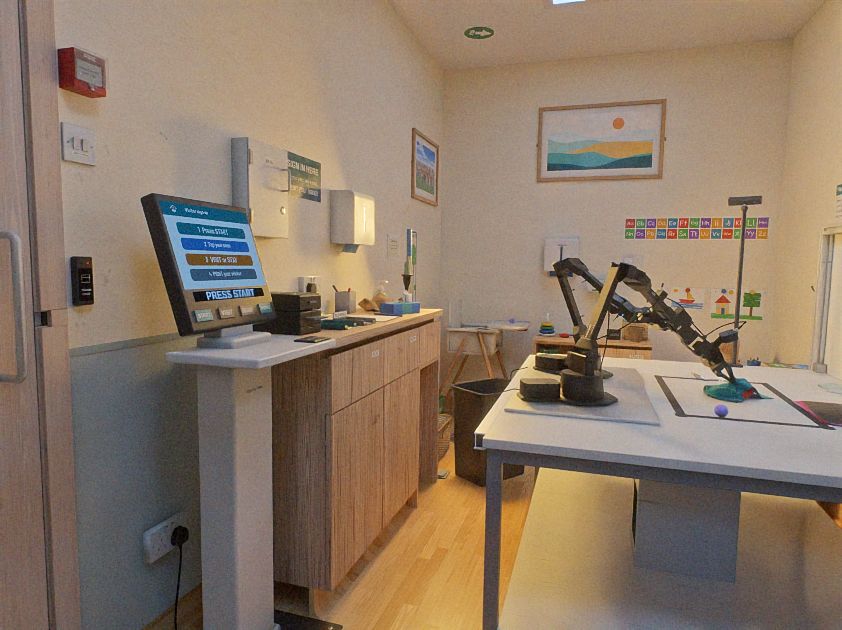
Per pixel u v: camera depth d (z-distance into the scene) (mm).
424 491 2817
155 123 1528
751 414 1618
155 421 1574
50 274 1243
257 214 1883
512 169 4075
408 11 3190
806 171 3152
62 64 1245
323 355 1731
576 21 3286
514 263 4128
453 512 2584
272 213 1969
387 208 3200
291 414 1763
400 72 3305
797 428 1483
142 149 1489
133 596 1525
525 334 4147
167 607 1651
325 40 2419
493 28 3398
